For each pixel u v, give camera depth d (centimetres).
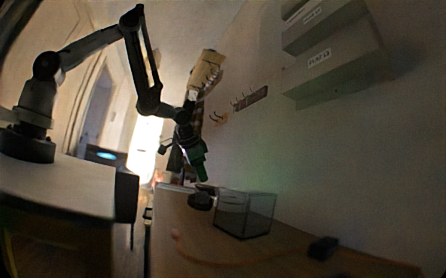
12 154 15.2
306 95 41.2
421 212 12.1
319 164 34.5
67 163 32.1
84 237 12.2
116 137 357.3
